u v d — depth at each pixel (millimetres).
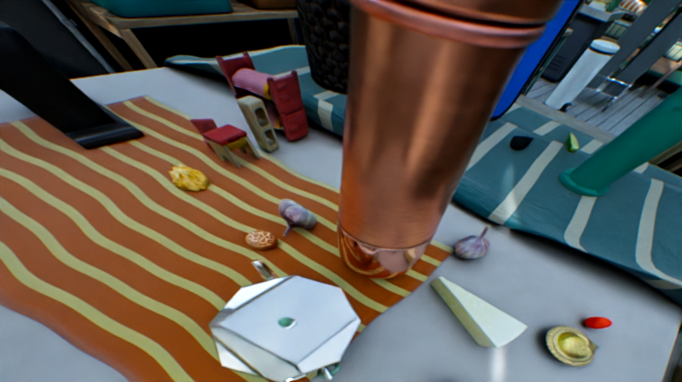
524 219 330
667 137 295
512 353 247
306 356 158
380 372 219
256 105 284
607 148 346
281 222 286
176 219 267
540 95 2025
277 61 484
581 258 332
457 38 55
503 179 392
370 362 222
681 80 2406
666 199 433
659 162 1332
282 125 335
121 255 237
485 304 237
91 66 919
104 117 294
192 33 1020
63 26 811
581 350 245
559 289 298
